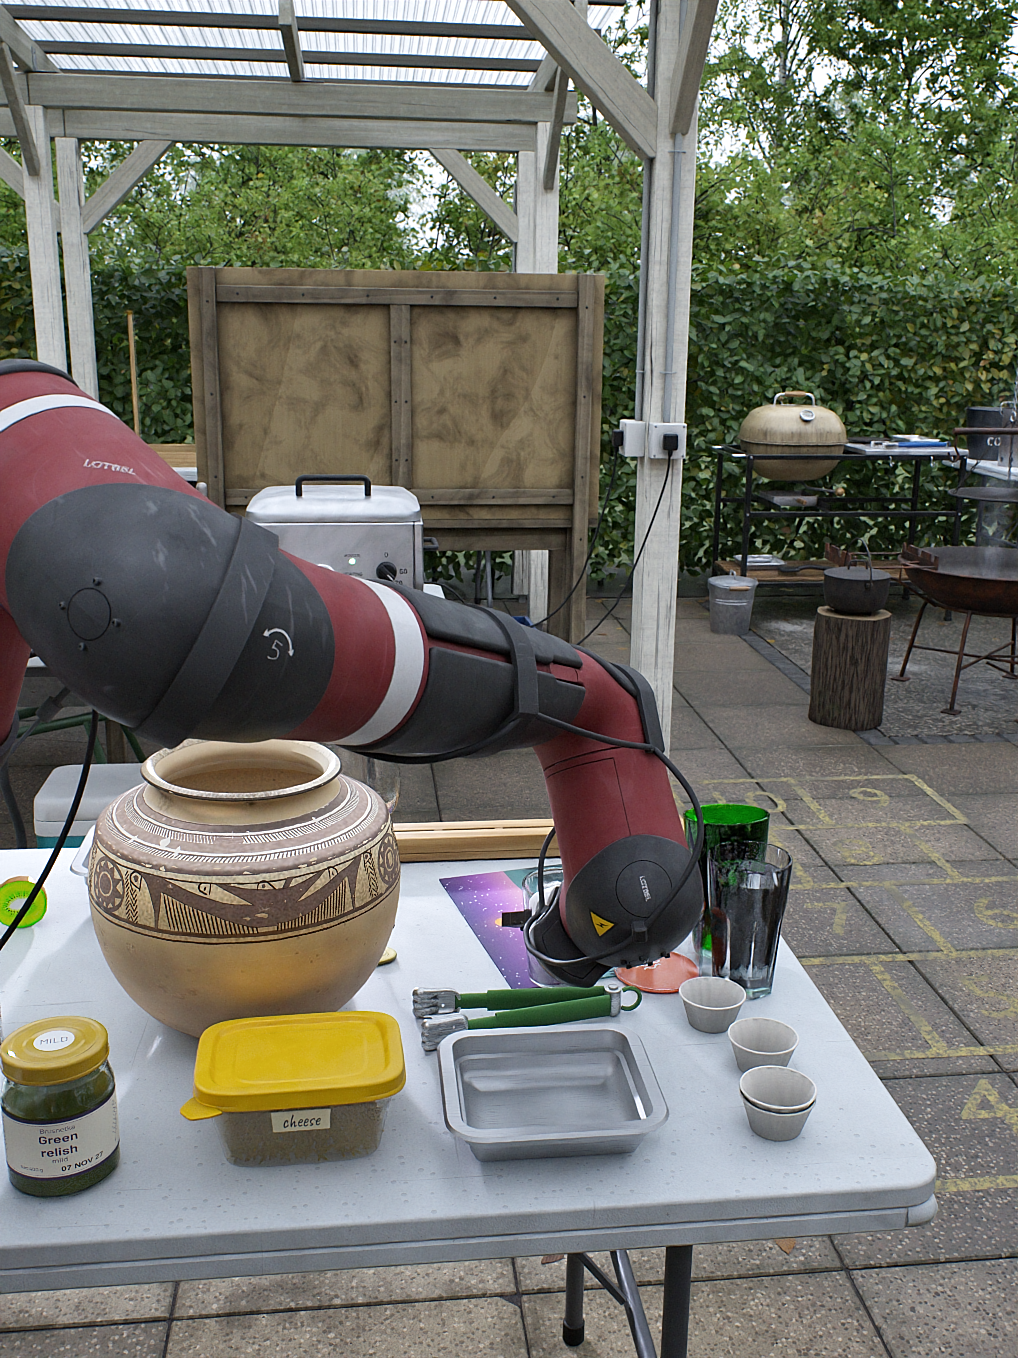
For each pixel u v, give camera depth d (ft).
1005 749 14.739
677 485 10.823
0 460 1.962
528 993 4.114
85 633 1.807
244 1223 3.165
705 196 60.335
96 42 17.767
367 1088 3.305
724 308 21.823
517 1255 3.259
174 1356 5.963
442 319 13.399
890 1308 6.318
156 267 20.866
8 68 15.924
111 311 20.649
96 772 10.213
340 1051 3.472
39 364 2.120
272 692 1.940
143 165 19.492
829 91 81.992
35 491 1.921
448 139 19.898
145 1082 3.741
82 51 17.773
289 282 13.128
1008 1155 7.500
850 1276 6.552
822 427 20.178
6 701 2.403
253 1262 3.174
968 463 21.403
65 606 1.820
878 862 11.569
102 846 3.717
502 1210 3.227
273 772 4.343
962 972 9.620
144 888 3.587
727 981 4.155
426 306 13.347
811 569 21.453
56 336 17.954
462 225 65.842
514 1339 6.092
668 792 2.975
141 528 1.838
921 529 23.382
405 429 13.575
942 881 11.192
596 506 14.099
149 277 20.519
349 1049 3.482
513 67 18.474
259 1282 6.433
